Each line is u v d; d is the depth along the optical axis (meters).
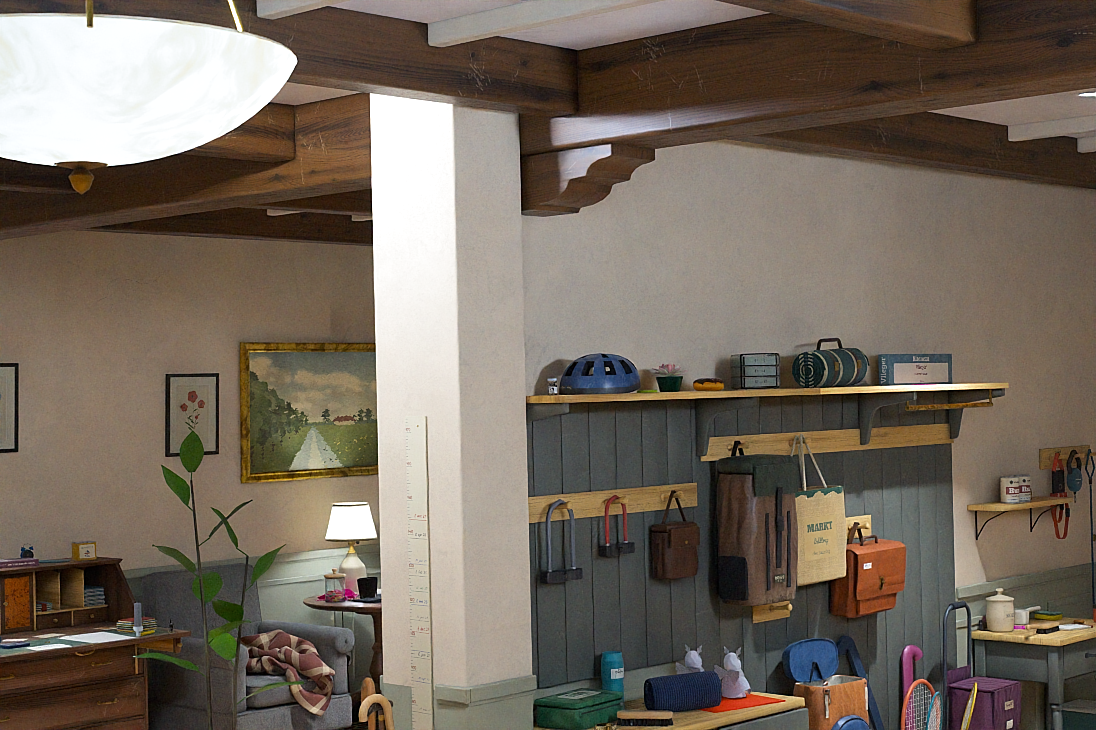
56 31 1.798
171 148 2.023
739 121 4.897
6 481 8.582
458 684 5.249
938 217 7.397
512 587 5.377
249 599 9.352
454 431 5.252
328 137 6.056
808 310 6.718
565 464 5.708
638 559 5.953
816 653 6.500
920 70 4.507
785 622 6.535
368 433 10.203
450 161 5.253
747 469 6.104
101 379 8.974
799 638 6.595
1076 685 8.155
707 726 5.532
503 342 5.375
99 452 8.955
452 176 5.248
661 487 6.041
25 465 8.657
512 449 5.391
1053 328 8.081
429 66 4.852
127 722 8.411
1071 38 4.231
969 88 4.422
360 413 10.160
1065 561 8.109
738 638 6.332
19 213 7.381
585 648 5.755
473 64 4.973
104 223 7.268
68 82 1.839
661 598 6.034
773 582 6.157
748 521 6.093
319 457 9.945
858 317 6.957
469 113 5.295
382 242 5.457
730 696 5.892
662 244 6.111
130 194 6.843
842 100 4.665
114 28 1.811
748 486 6.101
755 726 5.669
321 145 6.081
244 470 9.559
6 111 1.875
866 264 7.006
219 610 7.015
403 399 5.399
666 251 6.125
